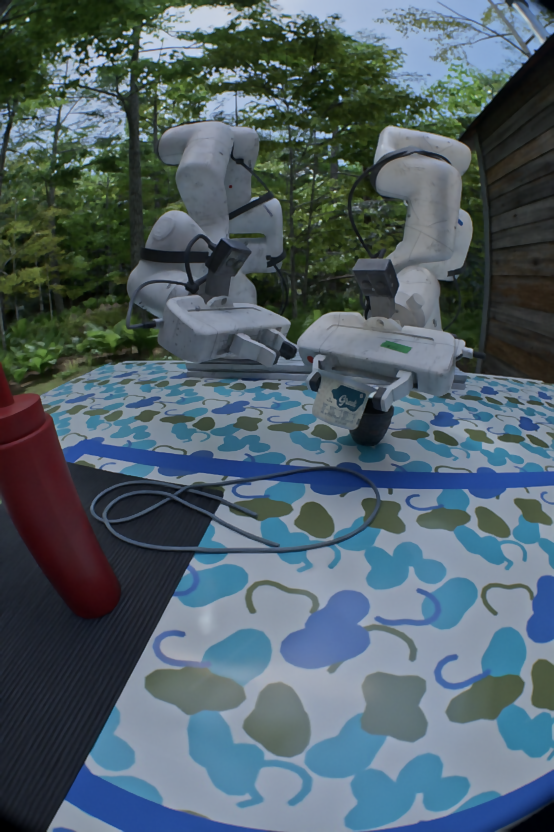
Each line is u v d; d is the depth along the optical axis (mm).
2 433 124
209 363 768
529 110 734
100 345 4625
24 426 134
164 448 455
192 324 279
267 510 323
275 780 77
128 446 461
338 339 364
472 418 512
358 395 306
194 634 184
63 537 156
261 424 526
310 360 392
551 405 551
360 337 351
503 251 1824
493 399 600
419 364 283
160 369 905
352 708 123
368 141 3674
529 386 688
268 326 377
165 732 106
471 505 295
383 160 324
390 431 483
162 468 403
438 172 304
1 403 133
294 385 717
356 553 258
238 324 330
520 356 1768
